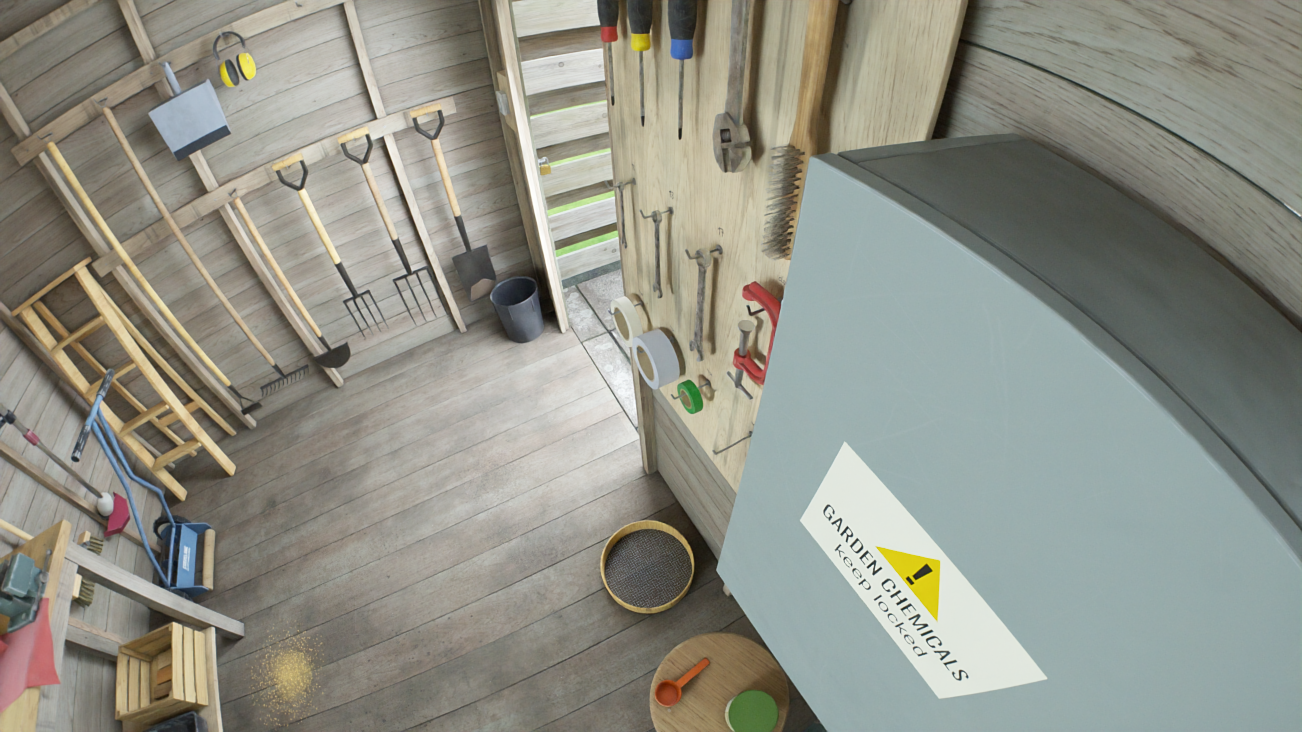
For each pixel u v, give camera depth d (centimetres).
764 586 41.3
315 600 133.0
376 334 202.8
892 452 18.7
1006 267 11.3
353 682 115.9
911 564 19.9
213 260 130.8
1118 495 9.5
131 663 80.4
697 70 47.1
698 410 81.8
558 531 158.3
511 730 112.4
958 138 19.7
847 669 31.2
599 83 190.0
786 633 41.0
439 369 211.2
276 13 89.3
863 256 15.9
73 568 57.4
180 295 128.1
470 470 174.2
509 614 137.4
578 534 157.7
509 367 211.6
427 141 157.6
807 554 30.2
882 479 19.9
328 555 145.6
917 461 17.4
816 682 38.8
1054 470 11.5
